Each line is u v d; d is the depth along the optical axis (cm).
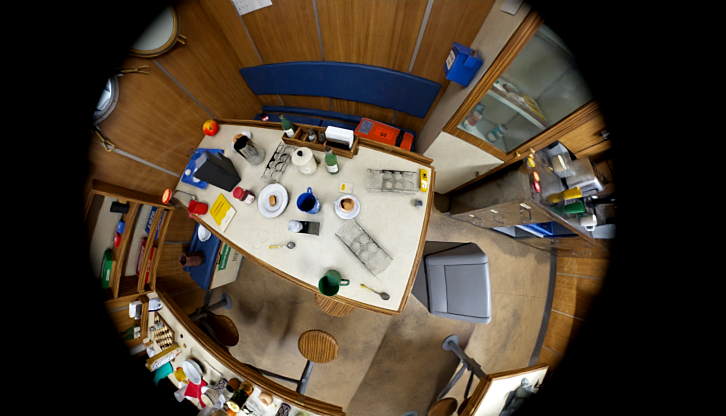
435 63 49.4
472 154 63.7
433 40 39.1
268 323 101.9
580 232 32.4
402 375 82.2
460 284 44.7
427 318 100.5
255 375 36.5
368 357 91.4
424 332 96.3
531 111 27.8
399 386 77.7
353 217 54.2
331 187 59.3
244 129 72.6
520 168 48.4
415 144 109.5
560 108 22.3
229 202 59.0
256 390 31.2
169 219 52.8
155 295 42.0
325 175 60.9
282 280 115.1
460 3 20.5
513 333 80.1
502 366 67.5
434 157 81.9
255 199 58.9
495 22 17.2
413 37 41.4
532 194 40.4
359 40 50.4
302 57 66.1
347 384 81.3
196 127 67.1
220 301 98.9
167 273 60.9
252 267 118.3
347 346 95.8
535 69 23.9
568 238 46.9
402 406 67.5
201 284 72.3
